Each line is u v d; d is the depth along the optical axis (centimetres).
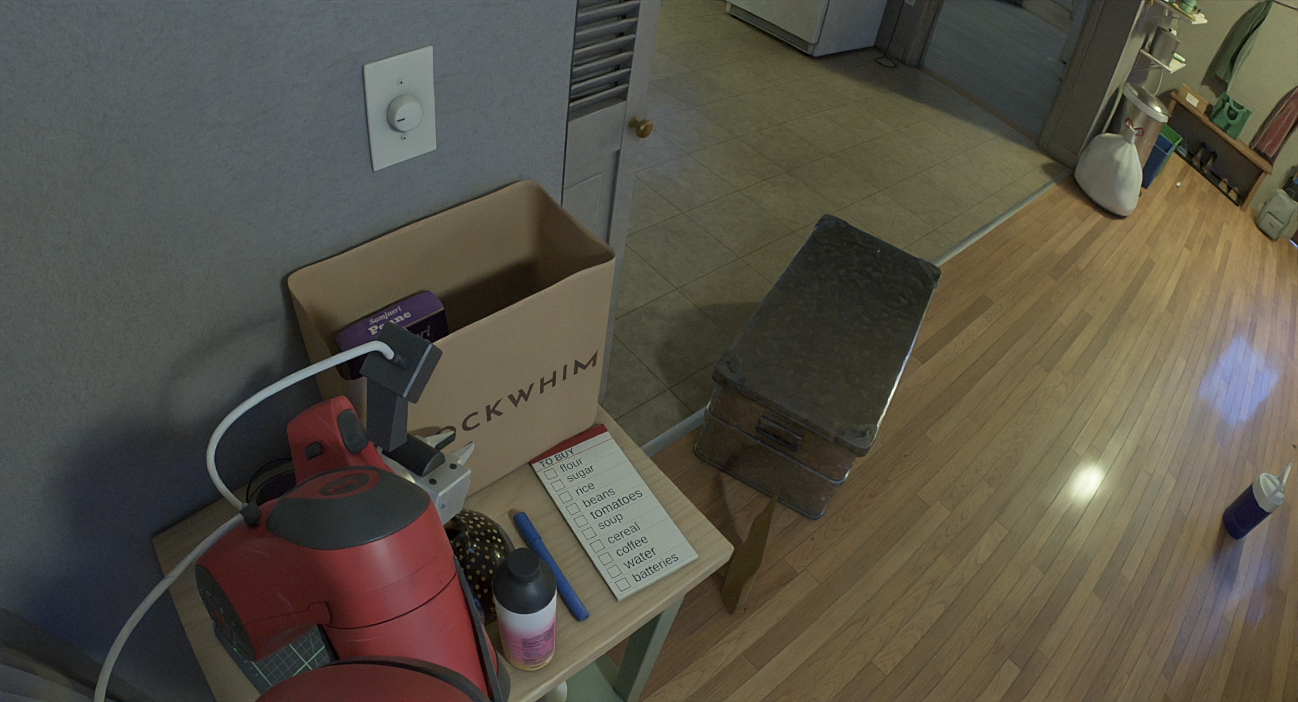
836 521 183.4
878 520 185.1
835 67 386.2
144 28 36.0
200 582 35.0
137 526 64.9
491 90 66.7
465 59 62.1
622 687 120.7
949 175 319.2
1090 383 234.9
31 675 49.6
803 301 186.7
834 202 285.1
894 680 154.2
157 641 77.6
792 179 292.1
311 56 50.3
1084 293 273.5
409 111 59.0
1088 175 330.2
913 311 191.0
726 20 412.8
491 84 66.2
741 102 334.5
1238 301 307.0
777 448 172.9
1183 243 333.9
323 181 59.7
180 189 48.5
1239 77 387.1
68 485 53.1
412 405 61.8
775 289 188.3
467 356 62.2
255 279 60.7
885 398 167.6
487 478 78.3
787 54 387.7
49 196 37.2
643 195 269.1
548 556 73.8
